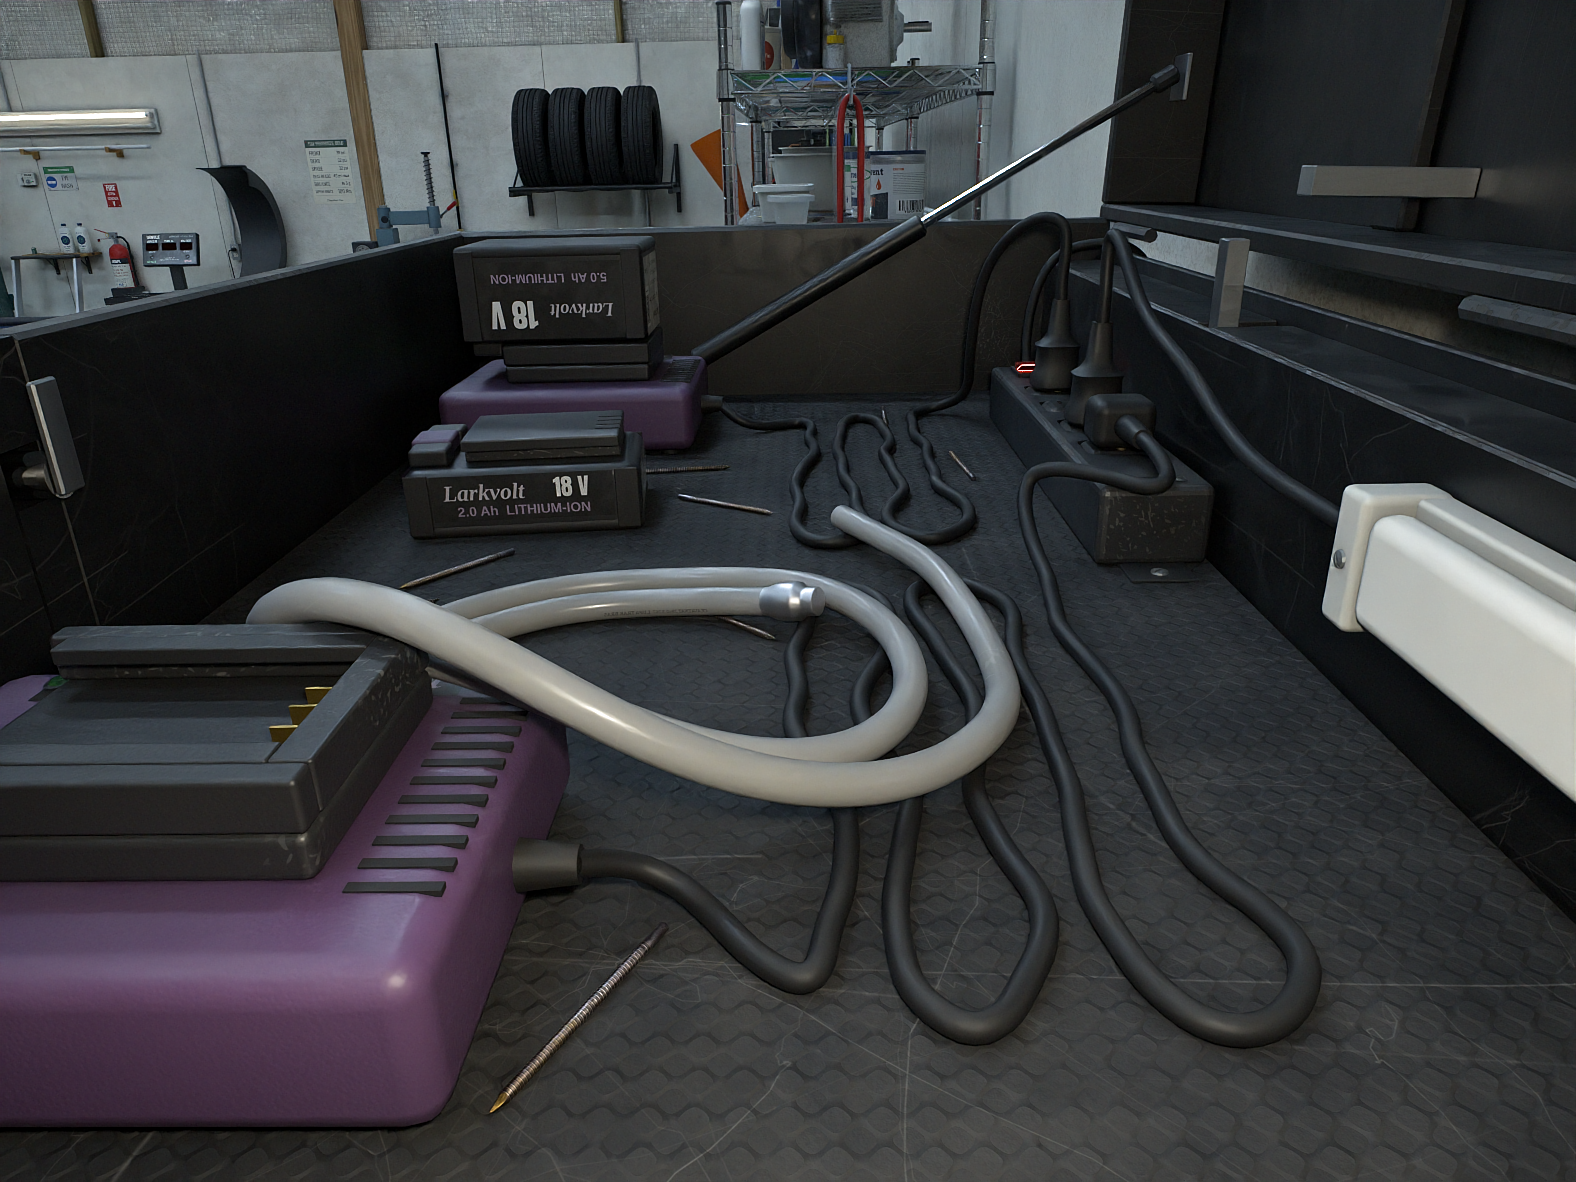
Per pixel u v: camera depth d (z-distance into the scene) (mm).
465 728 275
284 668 277
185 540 451
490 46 7332
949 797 320
